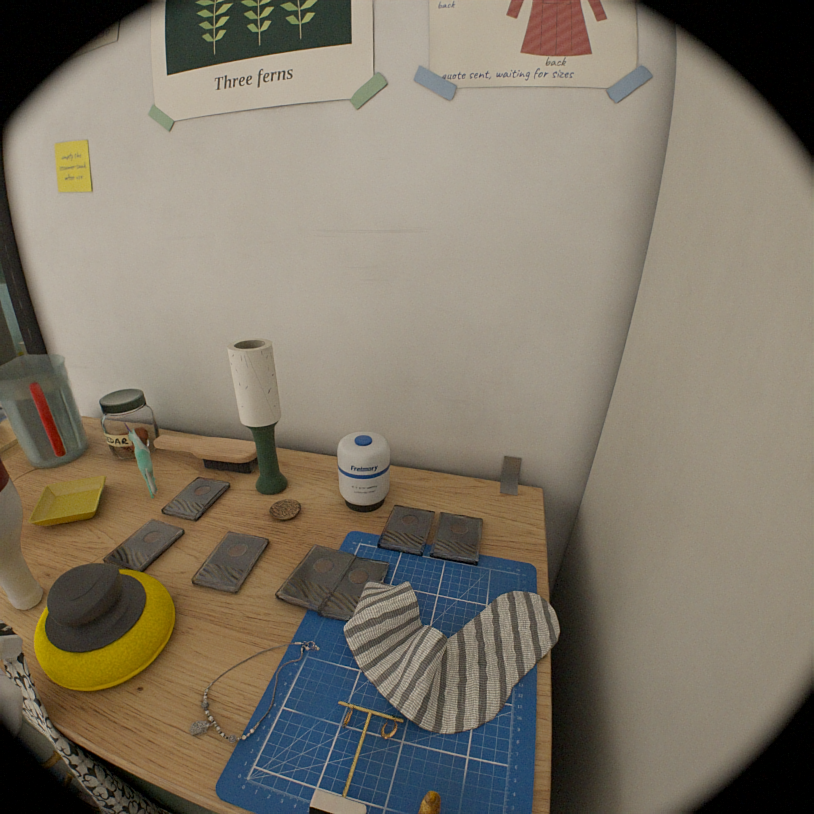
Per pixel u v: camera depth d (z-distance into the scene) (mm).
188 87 477
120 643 336
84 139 539
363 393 626
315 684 349
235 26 431
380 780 282
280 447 716
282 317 600
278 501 558
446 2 378
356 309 567
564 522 645
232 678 352
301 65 439
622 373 485
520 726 317
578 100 398
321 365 621
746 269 234
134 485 594
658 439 352
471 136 440
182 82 475
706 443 267
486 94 416
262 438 546
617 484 448
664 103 377
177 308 636
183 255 592
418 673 332
